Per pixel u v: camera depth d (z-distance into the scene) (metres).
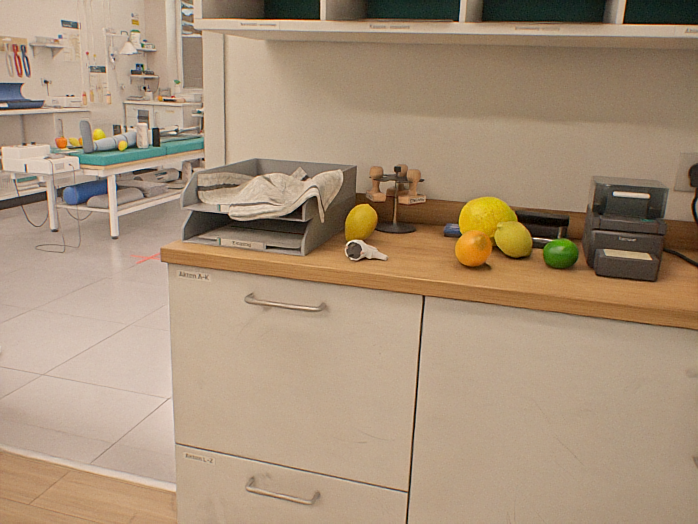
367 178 1.533
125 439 2.200
